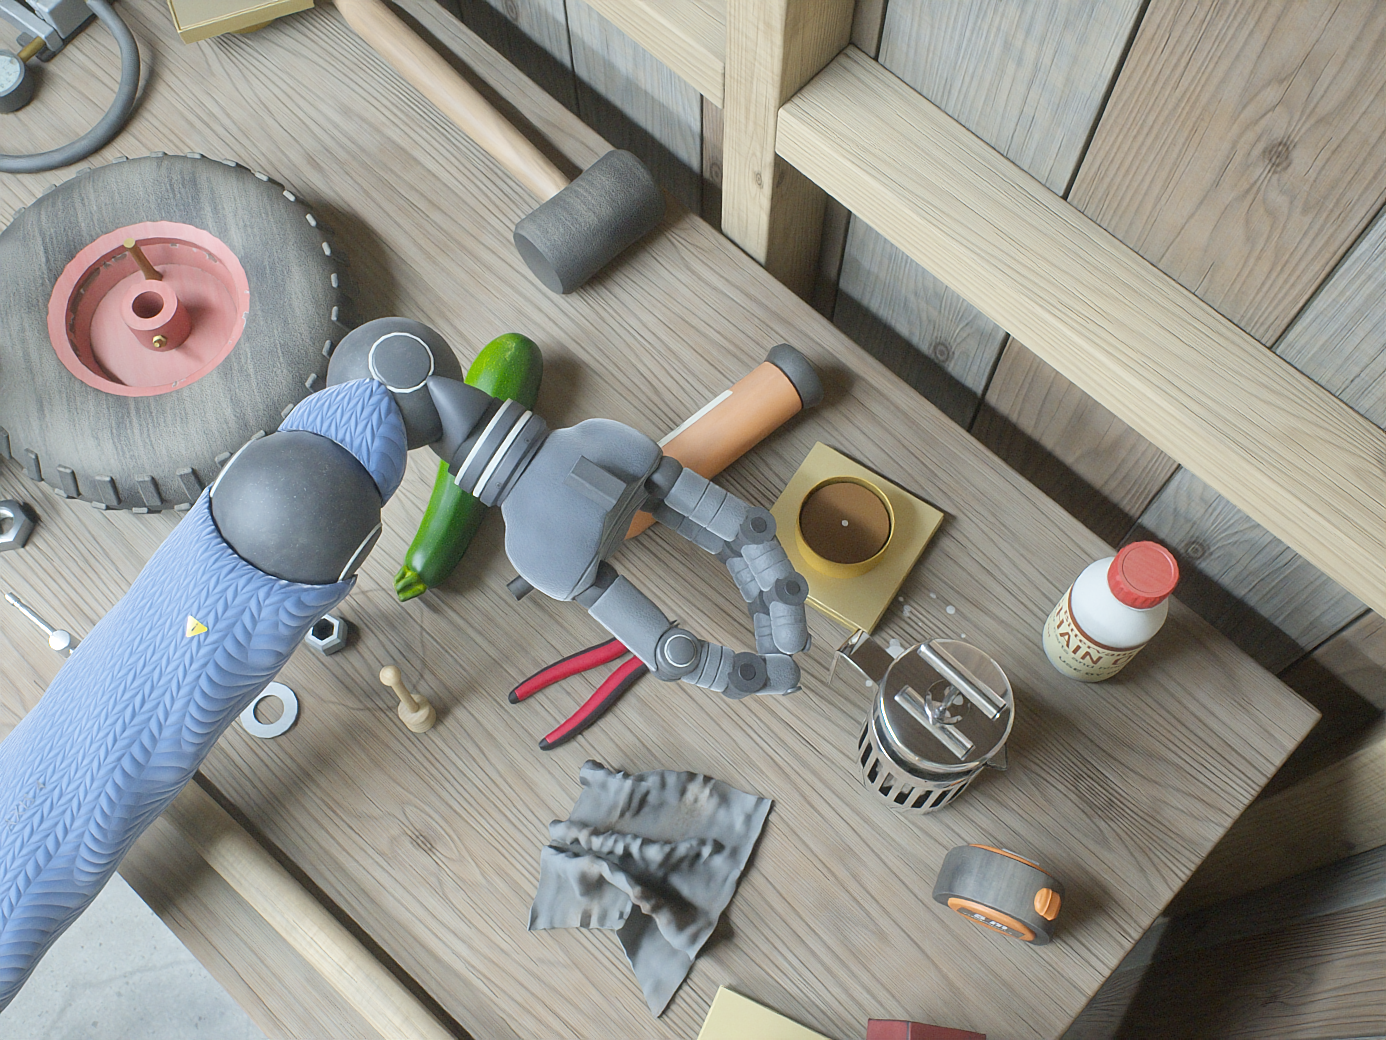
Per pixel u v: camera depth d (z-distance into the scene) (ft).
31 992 5.746
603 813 3.128
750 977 3.026
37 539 3.373
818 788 3.158
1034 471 3.919
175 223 3.386
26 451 3.200
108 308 3.417
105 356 3.374
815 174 3.132
